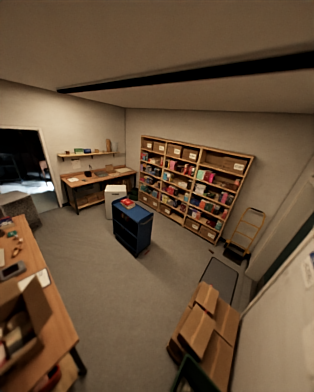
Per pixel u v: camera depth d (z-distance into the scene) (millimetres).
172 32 639
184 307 1966
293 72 852
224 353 1369
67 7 572
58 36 795
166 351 1558
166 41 711
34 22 698
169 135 3393
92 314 1775
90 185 3472
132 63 1024
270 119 2122
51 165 3214
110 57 974
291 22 504
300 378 663
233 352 1521
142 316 1817
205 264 2650
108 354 1487
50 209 3596
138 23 610
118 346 1549
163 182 3656
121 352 1511
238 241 3023
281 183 2258
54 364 875
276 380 793
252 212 2670
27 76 1850
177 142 2947
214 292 1749
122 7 536
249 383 1014
